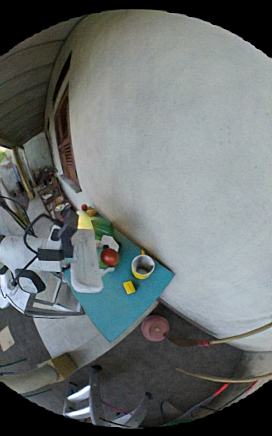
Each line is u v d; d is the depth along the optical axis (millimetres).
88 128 391
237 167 123
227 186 158
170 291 593
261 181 94
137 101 175
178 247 359
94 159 495
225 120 90
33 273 141
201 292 360
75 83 226
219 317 313
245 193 131
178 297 554
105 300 318
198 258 306
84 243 262
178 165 223
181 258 372
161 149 230
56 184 1908
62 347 353
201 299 380
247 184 121
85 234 288
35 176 4186
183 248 342
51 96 561
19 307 179
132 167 338
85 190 850
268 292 98
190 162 197
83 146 519
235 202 157
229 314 250
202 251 282
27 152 3070
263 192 98
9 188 3065
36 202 2587
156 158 256
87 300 306
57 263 172
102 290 351
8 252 105
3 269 205
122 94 180
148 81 115
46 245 167
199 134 145
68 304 775
